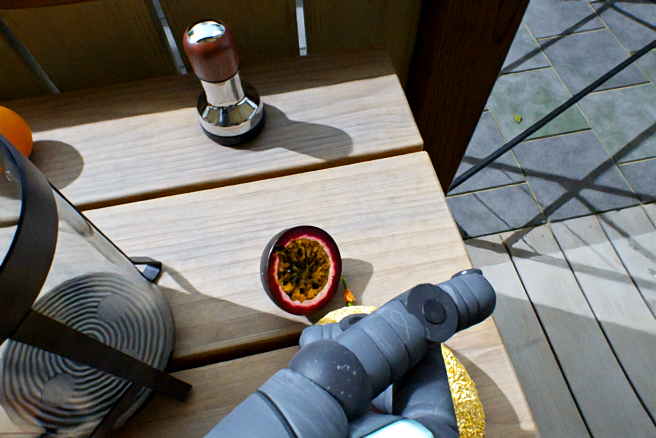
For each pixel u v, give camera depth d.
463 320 0.126
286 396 0.095
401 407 0.112
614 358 1.085
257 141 0.352
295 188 0.328
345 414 0.099
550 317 1.138
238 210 0.320
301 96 0.375
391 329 0.113
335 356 0.103
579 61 1.595
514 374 0.262
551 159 1.383
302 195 0.325
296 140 0.352
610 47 1.628
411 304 0.119
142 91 0.381
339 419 0.095
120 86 0.385
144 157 0.346
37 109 0.373
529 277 1.192
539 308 1.150
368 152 0.345
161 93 0.379
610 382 1.058
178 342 0.274
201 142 0.352
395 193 0.325
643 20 1.691
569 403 1.037
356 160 0.348
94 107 0.373
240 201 0.324
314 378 0.100
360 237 0.307
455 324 0.122
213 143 0.352
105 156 0.347
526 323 1.132
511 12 0.419
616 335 1.112
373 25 0.441
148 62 0.425
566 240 1.244
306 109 0.368
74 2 0.327
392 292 0.287
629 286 1.174
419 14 0.442
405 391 0.116
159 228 0.314
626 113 1.470
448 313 0.122
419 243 0.304
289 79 0.385
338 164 0.347
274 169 0.339
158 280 0.294
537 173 1.358
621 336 1.110
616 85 1.534
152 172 0.339
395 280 0.291
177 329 0.278
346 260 0.298
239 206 0.322
